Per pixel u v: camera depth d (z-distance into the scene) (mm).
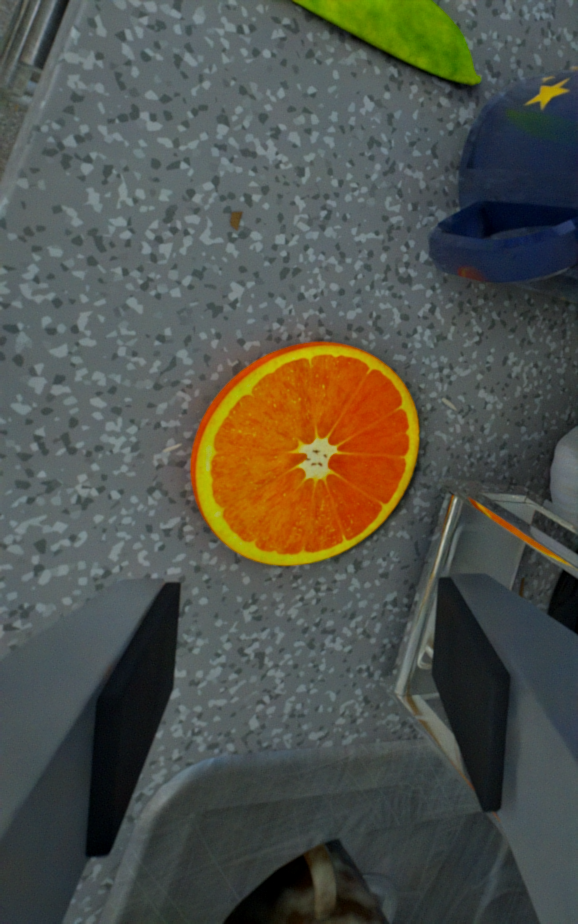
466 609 92
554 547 235
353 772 283
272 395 227
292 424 234
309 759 270
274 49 212
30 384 193
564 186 208
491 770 74
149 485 217
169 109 199
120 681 66
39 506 200
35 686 62
